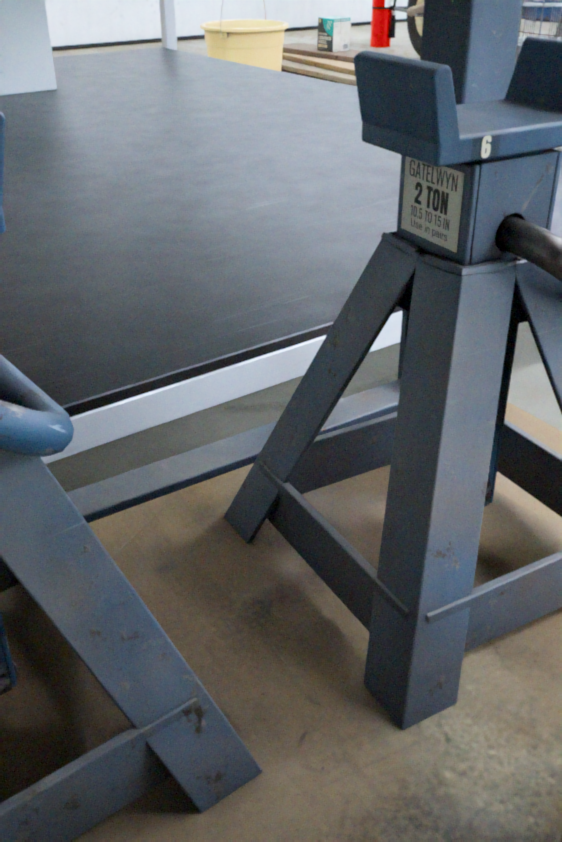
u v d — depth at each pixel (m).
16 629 0.435
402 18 5.267
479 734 0.376
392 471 0.389
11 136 1.474
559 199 1.116
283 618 0.440
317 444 0.502
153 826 0.339
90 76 2.046
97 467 0.986
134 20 4.368
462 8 0.515
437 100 0.315
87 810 0.320
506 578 0.394
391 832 0.336
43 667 0.412
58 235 1.003
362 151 1.358
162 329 0.769
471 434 0.372
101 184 1.198
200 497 0.533
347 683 0.402
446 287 0.365
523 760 0.365
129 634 0.316
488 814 0.343
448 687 0.387
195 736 0.338
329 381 0.432
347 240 0.980
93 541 0.304
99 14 4.260
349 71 2.804
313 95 1.799
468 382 0.367
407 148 0.342
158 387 0.693
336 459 0.515
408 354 0.383
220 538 0.498
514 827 0.338
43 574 0.294
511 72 0.549
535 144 0.349
